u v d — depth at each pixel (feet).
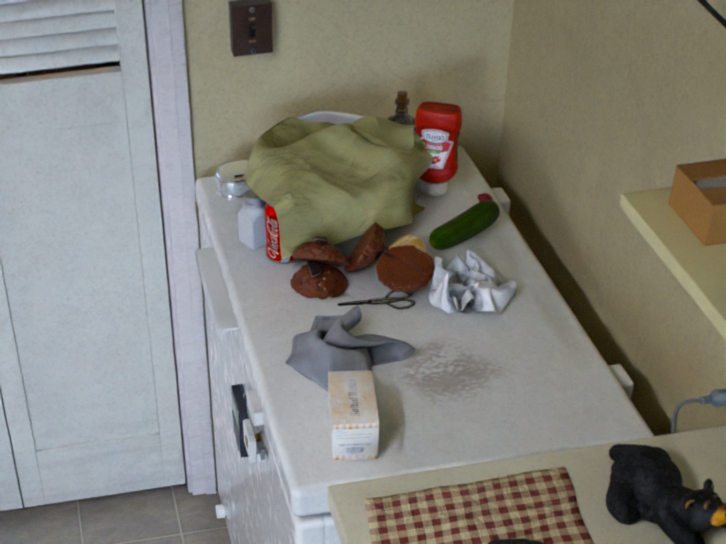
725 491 5.686
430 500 5.724
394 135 7.869
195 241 8.795
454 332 6.954
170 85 8.080
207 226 7.988
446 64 8.349
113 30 7.954
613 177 7.072
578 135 7.460
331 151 7.699
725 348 6.115
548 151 7.947
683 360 6.561
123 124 8.324
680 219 4.895
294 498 6.100
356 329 7.017
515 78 8.323
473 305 7.034
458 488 5.776
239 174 8.086
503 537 5.531
